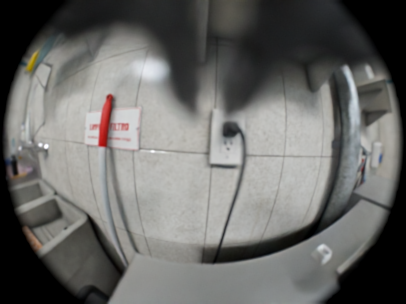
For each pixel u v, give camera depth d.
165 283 0.068
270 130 0.259
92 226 0.276
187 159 0.261
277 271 0.073
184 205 0.268
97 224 0.274
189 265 0.103
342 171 0.211
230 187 0.266
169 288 0.061
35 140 0.247
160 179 0.263
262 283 0.062
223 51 0.246
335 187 0.231
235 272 0.089
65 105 0.246
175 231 0.273
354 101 0.155
